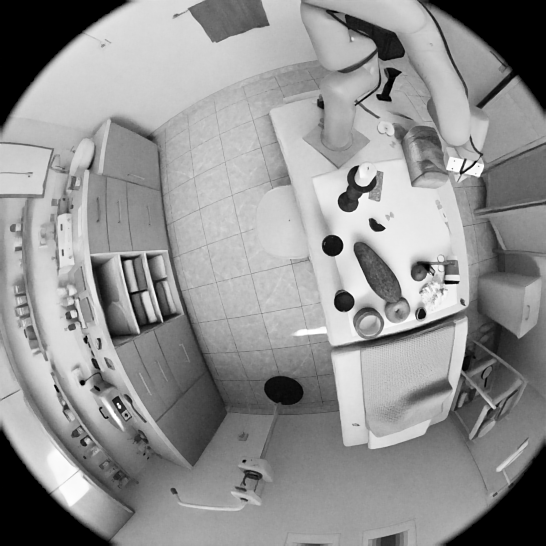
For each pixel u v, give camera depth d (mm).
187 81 914
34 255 526
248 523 429
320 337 1394
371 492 514
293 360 1474
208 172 1393
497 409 351
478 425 401
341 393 701
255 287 1448
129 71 495
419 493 339
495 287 783
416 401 549
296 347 1450
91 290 723
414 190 521
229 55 758
